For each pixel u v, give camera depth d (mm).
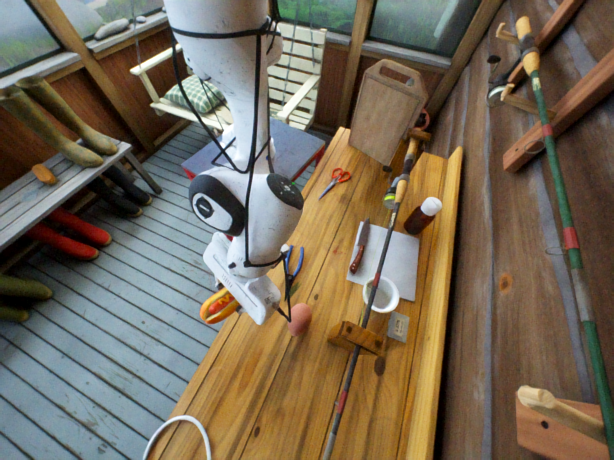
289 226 328
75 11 4121
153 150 1967
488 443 335
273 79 1590
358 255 644
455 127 1090
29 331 1222
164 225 1606
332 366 518
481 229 565
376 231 711
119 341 1215
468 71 1303
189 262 1468
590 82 364
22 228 1070
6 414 1037
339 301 596
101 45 1352
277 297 425
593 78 361
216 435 448
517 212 454
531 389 173
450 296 581
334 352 533
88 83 1439
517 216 449
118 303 1317
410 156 632
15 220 1091
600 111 364
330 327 562
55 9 1152
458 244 639
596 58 415
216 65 254
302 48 1393
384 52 1463
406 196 797
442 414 438
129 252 1488
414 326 570
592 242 293
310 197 779
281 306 584
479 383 389
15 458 963
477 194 648
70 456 974
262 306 397
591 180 327
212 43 229
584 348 264
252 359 520
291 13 2804
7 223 1080
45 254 1462
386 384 504
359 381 505
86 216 1621
